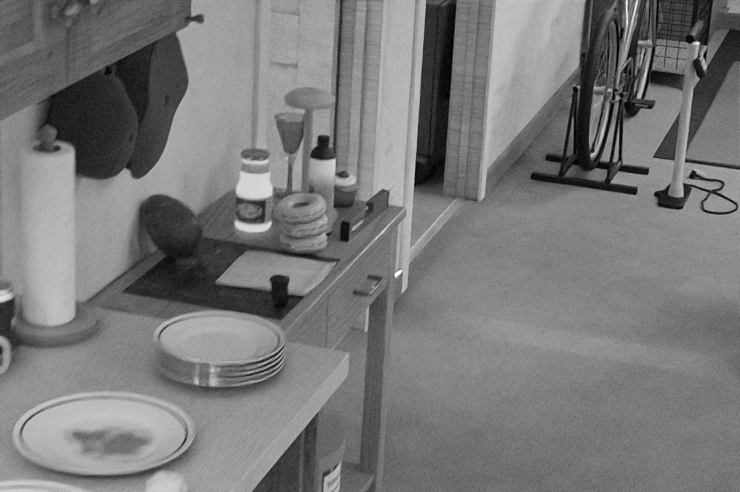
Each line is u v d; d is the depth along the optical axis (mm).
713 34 8774
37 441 2474
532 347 5232
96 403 2590
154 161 3329
